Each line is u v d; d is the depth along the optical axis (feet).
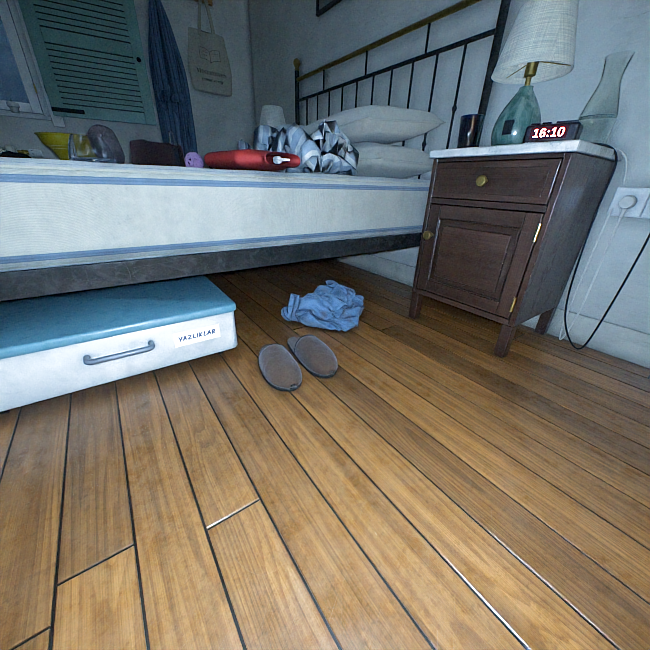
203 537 1.588
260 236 2.933
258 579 1.428
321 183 3.116
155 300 2.981
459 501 1.815
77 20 6.173
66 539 1.559
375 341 3.630
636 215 2.980
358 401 2.620
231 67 8.230
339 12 5.549
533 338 3.834
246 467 1.983
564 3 2.739
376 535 1.623
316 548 1.557
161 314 2.681
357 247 3.586
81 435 2.182
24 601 1.328
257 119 8.951
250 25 8.069
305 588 1.402
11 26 6.252
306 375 2.947
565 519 1.735
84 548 1.524
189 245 2.598
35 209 1.969
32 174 1.912
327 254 3.367
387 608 1.346
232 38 8.005
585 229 3.332
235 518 1.681
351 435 2.263
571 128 2.655
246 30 8.115
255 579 1.427
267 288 5.288
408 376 2.985
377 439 2.235
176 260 2.488
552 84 3.369
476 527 1.678
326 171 3.351
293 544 1.571
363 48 5.157
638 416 2.556
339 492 1.842
